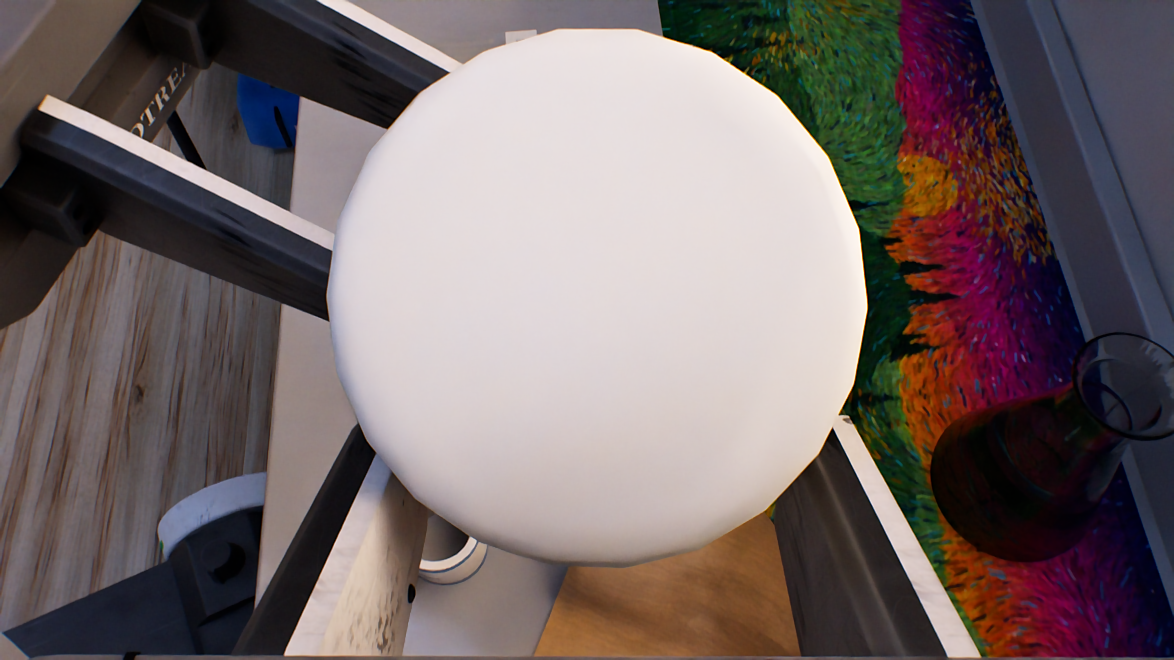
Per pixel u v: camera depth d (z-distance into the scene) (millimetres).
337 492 114
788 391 104
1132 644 478
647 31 663
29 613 1369
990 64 647
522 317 106
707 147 104
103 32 171
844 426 130
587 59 104
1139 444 516
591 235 105
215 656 72
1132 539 502
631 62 104
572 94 104
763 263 104
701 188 104
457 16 670
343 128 626
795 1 674
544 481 106
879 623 92
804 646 120
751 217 104
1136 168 533
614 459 106
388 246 106
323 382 545
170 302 1595
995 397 538
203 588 1174
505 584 494
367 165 107
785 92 637
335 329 108
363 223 106
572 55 104
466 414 107
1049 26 597
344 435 531
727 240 104
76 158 159
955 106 631
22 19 152
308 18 179
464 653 479
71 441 1486
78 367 1542
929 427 530
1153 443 504
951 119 626
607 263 105
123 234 181
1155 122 513
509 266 106
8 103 154
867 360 549
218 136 1749
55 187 164
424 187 105
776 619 442
